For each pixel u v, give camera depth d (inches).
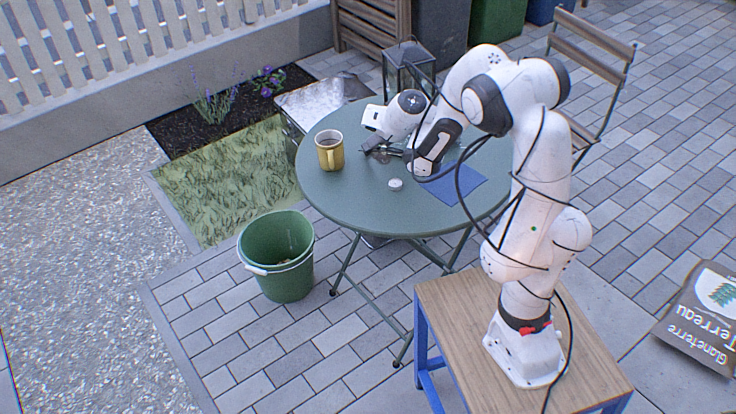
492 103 38.96
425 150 51.88
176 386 76.71
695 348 73.66
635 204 96.82
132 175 111.61
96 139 119.74
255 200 103.91
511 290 48.78
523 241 43.01
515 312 49.85
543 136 38.68
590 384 50.65
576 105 119.71
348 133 69.95
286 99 102.78
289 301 85.61
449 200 60.05
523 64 40.61
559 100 41.33
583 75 128.35
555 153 39.09
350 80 106.20
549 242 44.20
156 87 121.94
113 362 80.01
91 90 114.37
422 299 59.07
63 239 99.39
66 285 91.32
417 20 119.24
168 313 85.99
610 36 75.93
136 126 124.05
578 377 51.27
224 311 85.95
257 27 129.99
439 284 60.36
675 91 121.86
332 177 64.02
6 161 109.98
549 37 86.31
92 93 113.88
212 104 121.43
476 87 39.40
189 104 129.80
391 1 115.06
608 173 103.30
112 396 75.95
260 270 78.05
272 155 113.39
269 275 80.11
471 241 93.05
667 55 133.47
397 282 87.83
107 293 89.61
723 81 123.99
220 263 92.90
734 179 99.89
